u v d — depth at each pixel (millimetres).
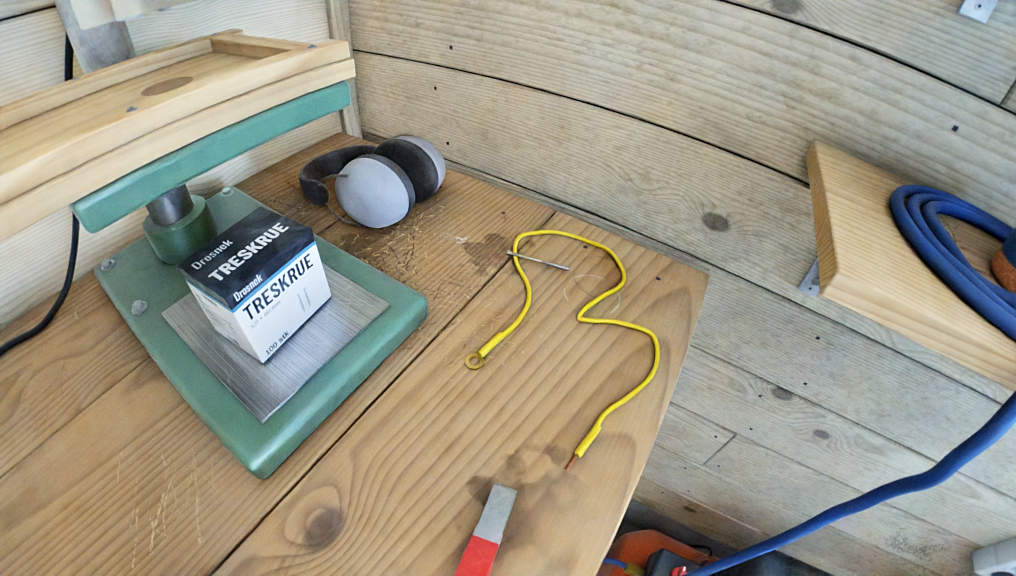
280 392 271
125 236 403
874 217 237
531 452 291
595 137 477
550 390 331
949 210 257
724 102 375
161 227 333
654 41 376
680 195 462
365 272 371
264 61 195
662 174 459
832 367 467
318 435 282
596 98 447
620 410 321
